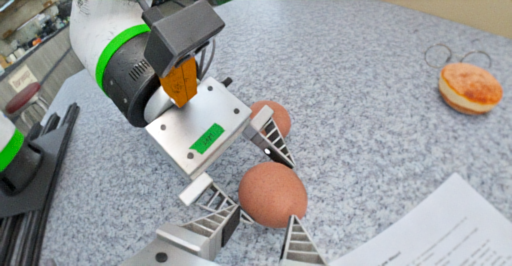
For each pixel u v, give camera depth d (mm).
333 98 291
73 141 470
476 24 212
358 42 370
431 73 220
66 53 2851
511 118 98
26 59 1879
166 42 102
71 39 236
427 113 183
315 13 554
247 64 468
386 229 123
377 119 224
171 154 162
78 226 261
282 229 179
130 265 67
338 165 207
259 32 579
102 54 194
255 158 270
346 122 247
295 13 602
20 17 5817
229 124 180
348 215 157
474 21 214
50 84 2180
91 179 343
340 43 394
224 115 185
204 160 161
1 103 1327
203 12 115
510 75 123
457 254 68
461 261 63
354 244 131
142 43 191
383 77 271
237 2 914
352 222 149
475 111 125
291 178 140
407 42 299
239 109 190
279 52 458
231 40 601
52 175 341
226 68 487
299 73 374
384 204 143
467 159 113
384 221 130
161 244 83
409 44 292
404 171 154
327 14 522
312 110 293
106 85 198
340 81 312
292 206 120
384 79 267
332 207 172
